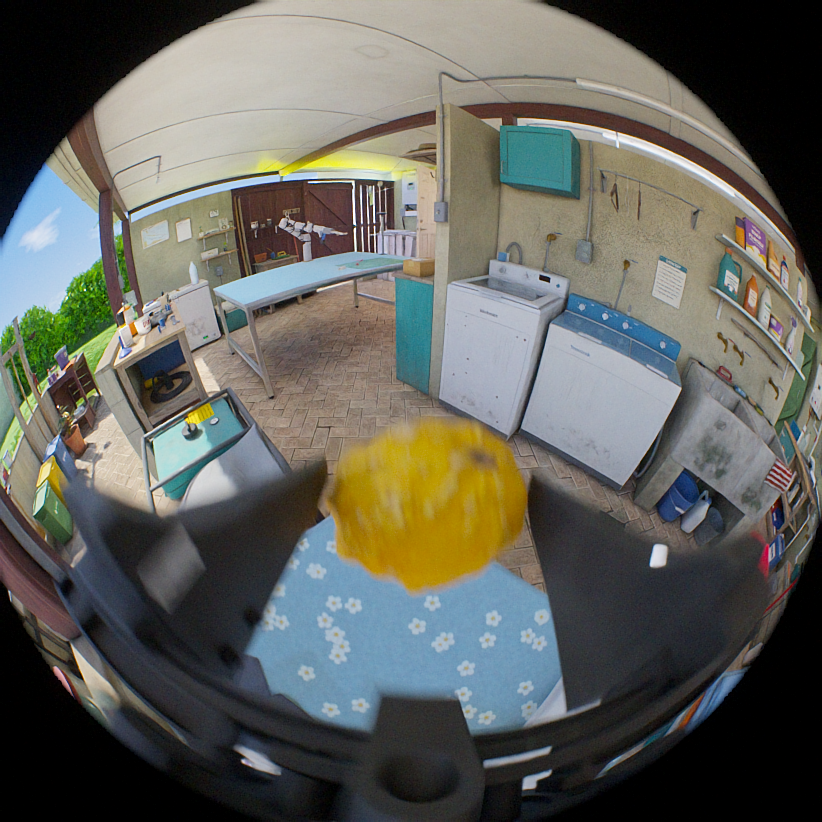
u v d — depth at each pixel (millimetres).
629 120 455
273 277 2283
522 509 74
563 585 58
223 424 1020
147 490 685
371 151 2682
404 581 79
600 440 1330
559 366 1355
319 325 3342
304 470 82
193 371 1206
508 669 221
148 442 946
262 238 3492
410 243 4381
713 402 684
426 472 72
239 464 886
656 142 442
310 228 2352
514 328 1331
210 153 1365
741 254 370
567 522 63
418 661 244
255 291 1885
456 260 1515
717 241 524
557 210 1293
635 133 510
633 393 1080
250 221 3188
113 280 1144
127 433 978
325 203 3869
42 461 853
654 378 960
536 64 349
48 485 700
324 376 2382
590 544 52
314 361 2597
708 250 623
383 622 287
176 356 1457
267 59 312
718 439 691
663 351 1093
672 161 550
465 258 1567
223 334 3374
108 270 1061
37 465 756
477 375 1650
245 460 899
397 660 245
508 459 85
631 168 730
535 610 282
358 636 270
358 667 236
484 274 1799
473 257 1620
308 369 2484
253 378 2396
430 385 2077
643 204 833
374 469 79
